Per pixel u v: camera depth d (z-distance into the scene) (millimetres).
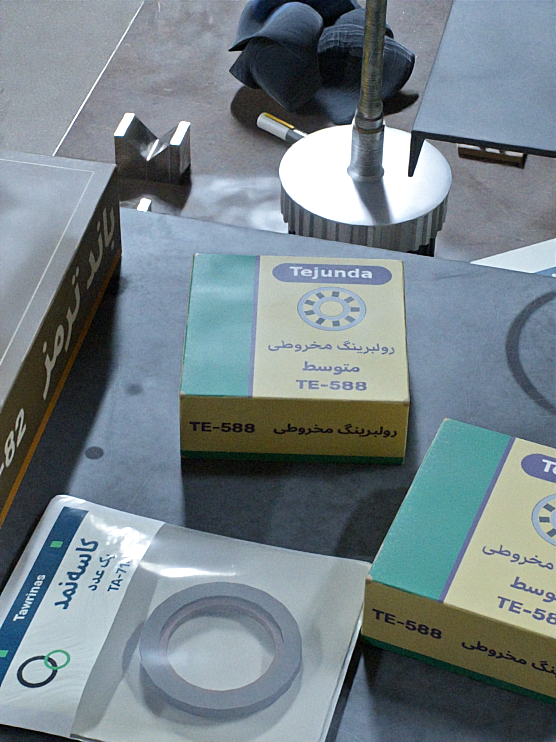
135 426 709
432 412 718
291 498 680
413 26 1757
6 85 3264
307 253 796
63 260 709
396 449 688
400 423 679
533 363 742
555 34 906
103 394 723
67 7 3481
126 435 705
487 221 1514
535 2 930
